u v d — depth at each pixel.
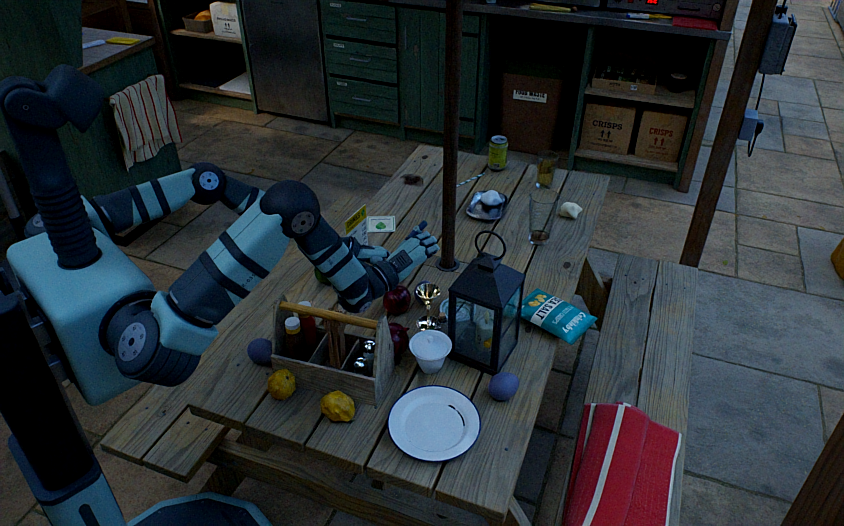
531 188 2.213
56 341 1.040
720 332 2.719
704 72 3.295
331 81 4.120
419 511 1.591
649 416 1.788
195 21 4.336
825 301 2.886
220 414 1.408
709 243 3.249
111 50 2.863
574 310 1.632
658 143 3.662
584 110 3.803
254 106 4.482
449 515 2.029
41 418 1.048
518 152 4.068
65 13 2.572
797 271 3.067
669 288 2.248
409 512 1.589
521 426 1.382
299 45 4.073
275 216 0.967
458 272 1.823
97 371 1.035
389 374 1.485
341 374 1.399
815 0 7.085
